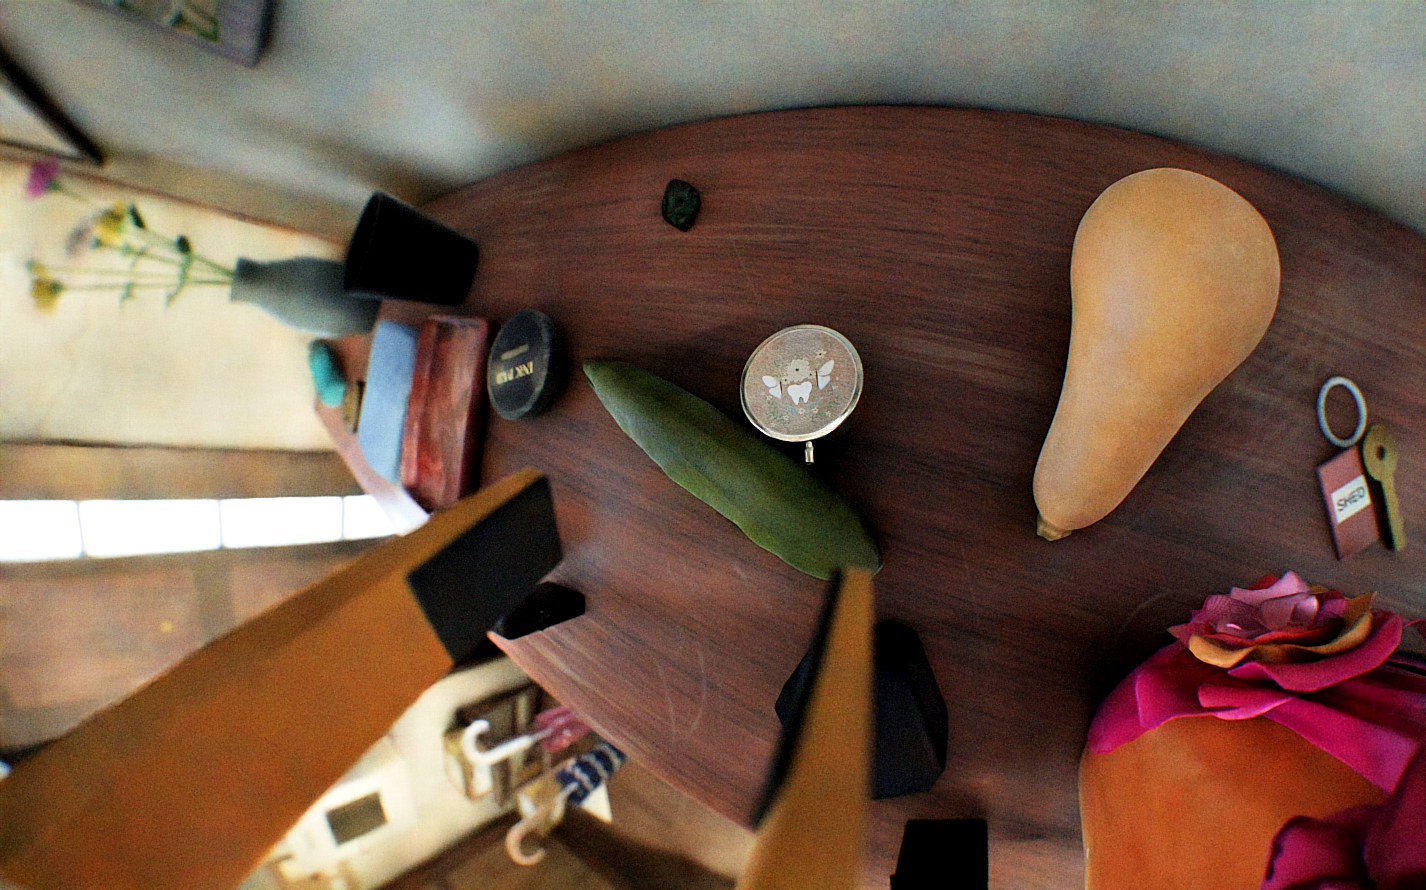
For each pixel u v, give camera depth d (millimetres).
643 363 218
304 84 163
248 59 108
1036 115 128
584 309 243
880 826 145
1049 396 130
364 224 265
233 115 177
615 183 239
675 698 201
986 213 141
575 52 164
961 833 120
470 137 260
